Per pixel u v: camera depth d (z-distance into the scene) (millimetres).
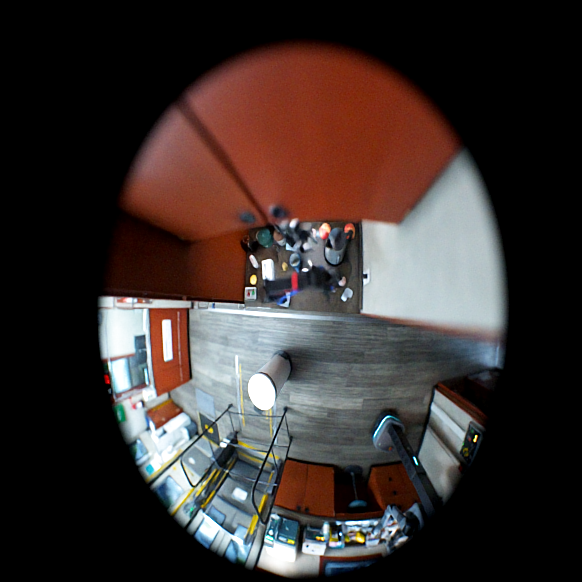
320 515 1060
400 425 1445
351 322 1829
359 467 1747
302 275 537
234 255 947
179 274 504
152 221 298
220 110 113
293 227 596
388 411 1659
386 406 1718
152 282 365
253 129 156
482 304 112
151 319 1483
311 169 242
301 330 1951
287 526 936
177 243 473
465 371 1415
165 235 402
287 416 1986
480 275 115
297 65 77
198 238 504
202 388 2319
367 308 796
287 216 407
